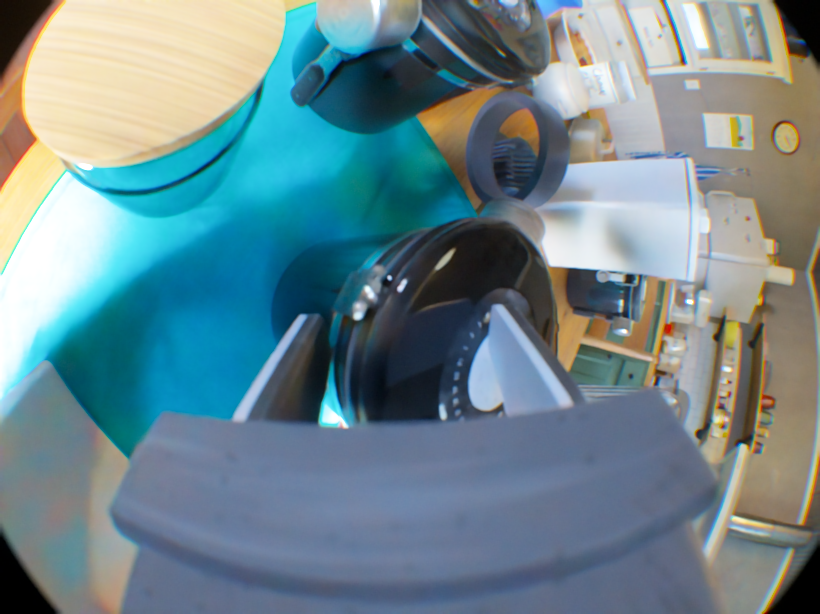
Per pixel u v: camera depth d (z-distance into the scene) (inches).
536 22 4.55
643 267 13.17
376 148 9.07
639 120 62.75
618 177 12.68
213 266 6.55
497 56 3.92
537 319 5.47
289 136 7.20
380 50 4.55
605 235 13.51
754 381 43.08
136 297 5.28
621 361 58.24
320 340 3.72
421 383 3.65
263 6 2.24
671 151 62.28
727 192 53.83
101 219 4.34
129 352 5.25
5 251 2.25
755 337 47.71
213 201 6.26
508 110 9.30
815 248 32.73
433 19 3.40
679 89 45.71
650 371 51.64
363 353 3.49
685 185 9.51
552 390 2.29
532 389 2.70
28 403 2.15
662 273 12.46
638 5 33.90
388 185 9.63
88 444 3.66
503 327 3.60
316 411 3.28
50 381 3.22
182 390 6.28
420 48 4.23
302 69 6.05
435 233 3.97
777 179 36.47
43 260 3.27
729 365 48.46
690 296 57.93
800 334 36.72
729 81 31.45
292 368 2.82
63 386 3.69
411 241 4.17
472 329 4.15
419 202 10.59
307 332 3.47
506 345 3.51
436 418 3.95
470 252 3.89
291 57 6.52
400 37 3.64
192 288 6.26
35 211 2.86
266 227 7.32
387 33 3.30
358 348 3.49
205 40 1.99
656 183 10.77
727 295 55.01
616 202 11.77
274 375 2.65
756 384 41.09
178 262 5.93
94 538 2.03
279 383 2.53
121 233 4.78
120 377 5.08
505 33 3.85
